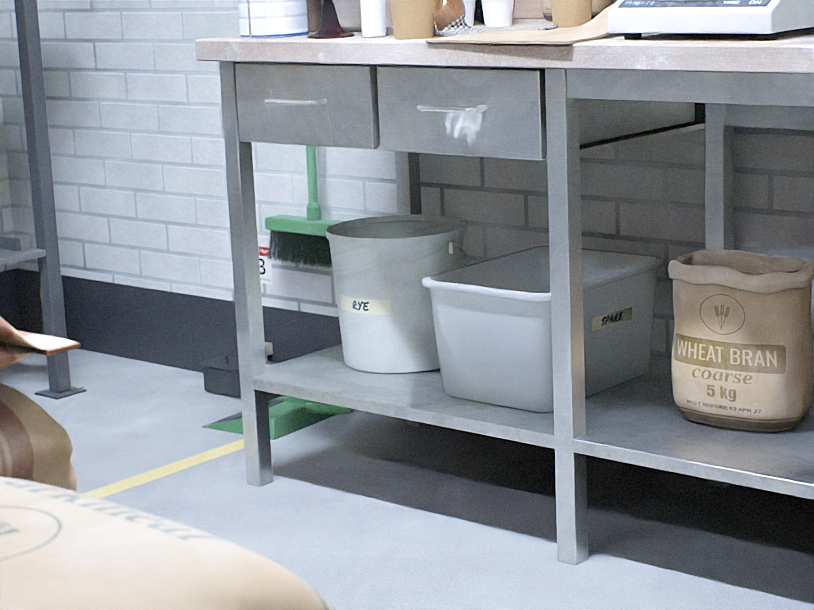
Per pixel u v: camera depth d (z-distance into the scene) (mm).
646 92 2621
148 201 4299
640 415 2954
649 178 3311
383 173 3761
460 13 3093
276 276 4047
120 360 4456
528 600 2748
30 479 1397
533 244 3527
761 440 2782
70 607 955
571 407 2828
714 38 2609
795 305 2765
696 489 3248
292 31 3135
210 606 985
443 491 3301
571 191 2758
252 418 3349
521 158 2793
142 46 4202
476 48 2763
